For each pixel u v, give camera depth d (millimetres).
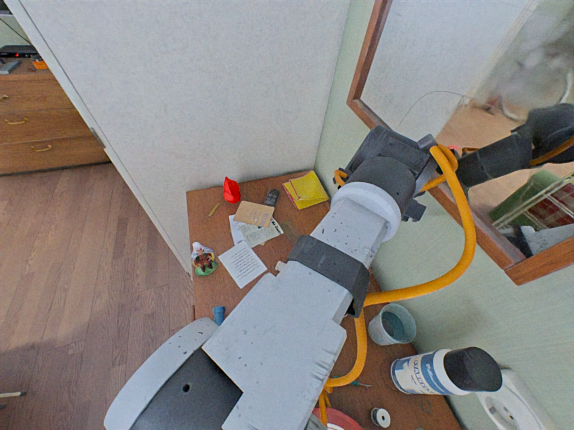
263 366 102
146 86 484
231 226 640
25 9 357
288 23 484
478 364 297
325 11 489
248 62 515
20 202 1603
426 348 484
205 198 699
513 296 307
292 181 768
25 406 974
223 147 661
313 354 107
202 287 531
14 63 1325
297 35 506
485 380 287
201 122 583
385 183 177
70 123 1559
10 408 966
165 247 1495
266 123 649
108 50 422
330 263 138
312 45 532
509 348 325
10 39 1458
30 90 1363
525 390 311
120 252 1444
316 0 469
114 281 1330
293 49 525
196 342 116
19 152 1589
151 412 97
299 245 147
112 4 380
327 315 121
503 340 331
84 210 1612
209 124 595
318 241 147
